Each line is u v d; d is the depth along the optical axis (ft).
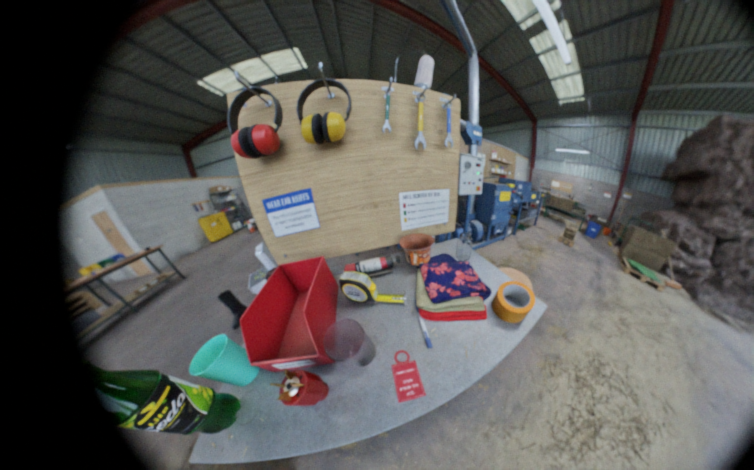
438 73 11.799
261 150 0.397
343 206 1.186
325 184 0.998
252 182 0.521
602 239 7.616
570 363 1.416
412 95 1.011
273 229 0.781
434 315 0.893
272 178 0.644
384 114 0.996
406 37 5.668
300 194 0.874
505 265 5.597
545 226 10.300
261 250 2.566
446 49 7.430
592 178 11.261
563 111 10.939
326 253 1.235
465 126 4.606
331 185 1.037
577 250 6.271
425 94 1.061
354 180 1.151
